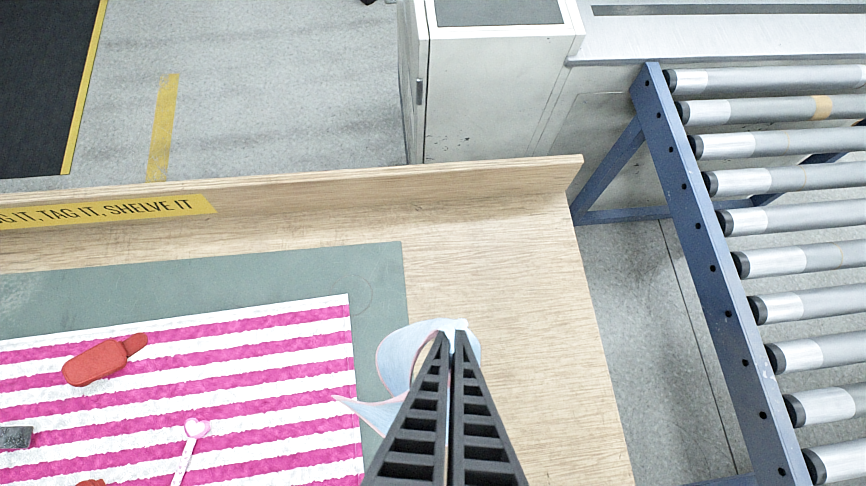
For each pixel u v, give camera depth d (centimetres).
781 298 69.5
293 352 61.8
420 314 65.9
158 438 56.6
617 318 157.9
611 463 60.3
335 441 58.1
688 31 89.4
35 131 167.4
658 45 87.2
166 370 59.6
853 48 91.6
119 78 179.6
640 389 149.3
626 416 145.8
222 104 178.5
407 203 72.4
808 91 103.4
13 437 54.5
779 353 65.9
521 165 66.1
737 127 114.6
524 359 64.6
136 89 178.2
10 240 65.3
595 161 122.3
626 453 60.9
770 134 81.2
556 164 66.7
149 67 182.6
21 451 54.8
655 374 151.5
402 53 129.8
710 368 153.7
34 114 170.0
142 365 59.6
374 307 65.5
